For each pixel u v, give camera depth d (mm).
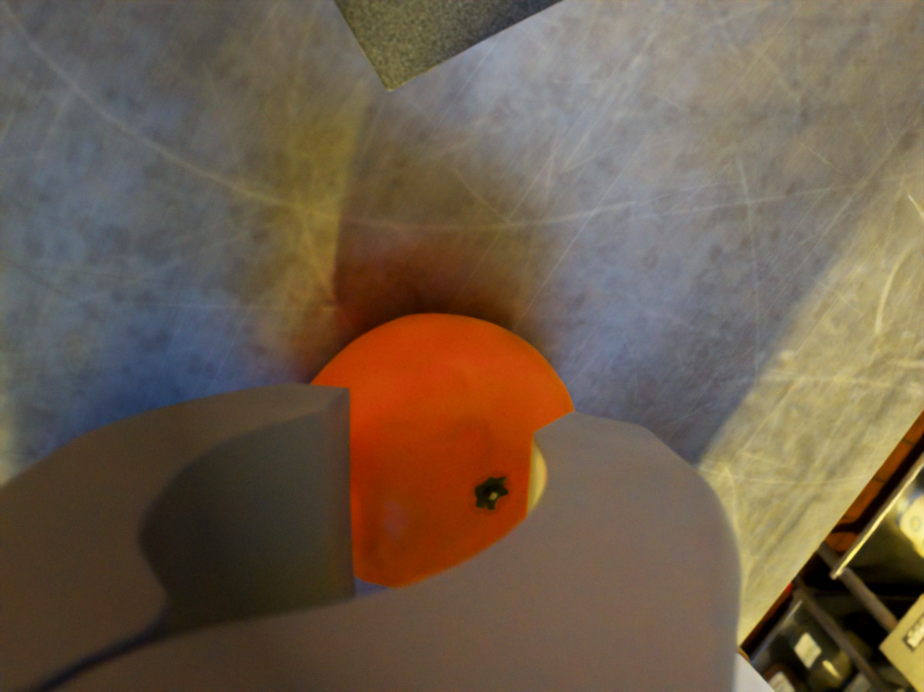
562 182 162
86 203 93
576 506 72
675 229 190
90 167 91
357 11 100
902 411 312
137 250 103
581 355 189
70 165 89
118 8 85
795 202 214
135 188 99
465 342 135
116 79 89
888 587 2622
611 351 195
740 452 254
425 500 123
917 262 267
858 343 268
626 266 186
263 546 71
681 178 184
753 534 284
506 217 157
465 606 50
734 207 200
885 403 300
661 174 179
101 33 84
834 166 217
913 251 263
